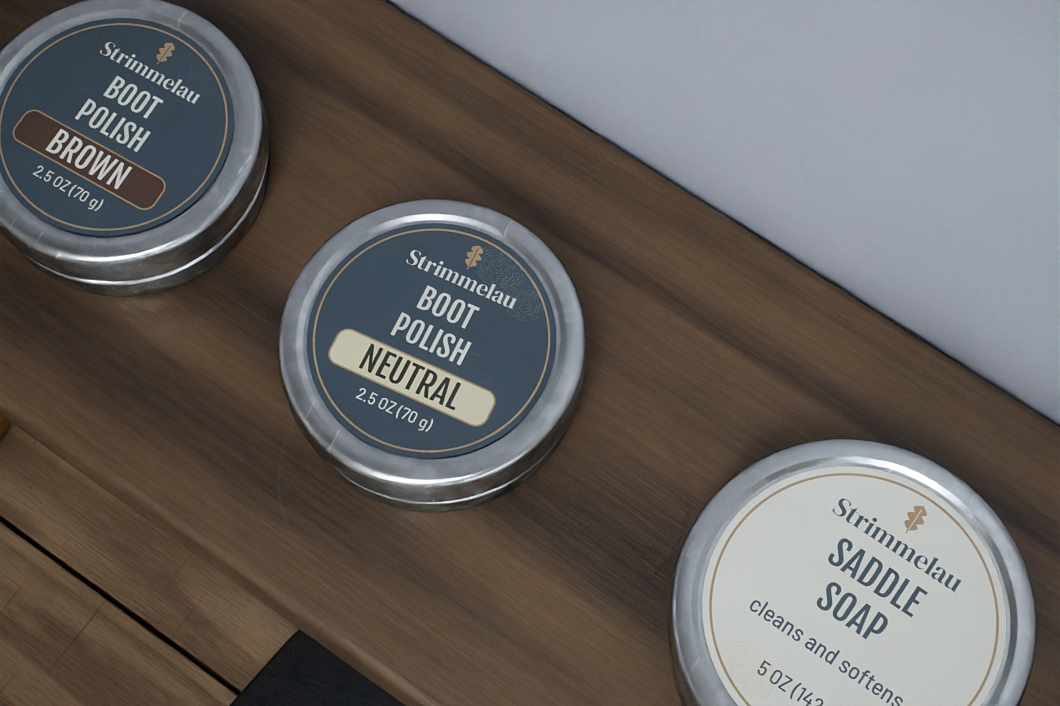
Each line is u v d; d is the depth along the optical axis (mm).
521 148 572
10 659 1093
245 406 547
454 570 531
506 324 526
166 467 541
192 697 1085
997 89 435
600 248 561
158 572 1108
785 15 463
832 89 477
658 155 564
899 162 485
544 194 567
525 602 528
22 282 559
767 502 502
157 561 1110
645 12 502
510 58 572
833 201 523
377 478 513
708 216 564
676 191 567
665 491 538
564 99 573
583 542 534
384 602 529
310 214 565
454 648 525
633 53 524
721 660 489
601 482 539
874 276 543
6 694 1087
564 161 570
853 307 555
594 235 563
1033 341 518
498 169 570
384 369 522
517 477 528
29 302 557
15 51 553
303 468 541
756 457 541
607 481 539
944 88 447
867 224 521
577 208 565
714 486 538
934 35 433
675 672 500
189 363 551
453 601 529
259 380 549
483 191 567
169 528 543
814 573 496
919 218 502
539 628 526
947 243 504
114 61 552
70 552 1112
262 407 547
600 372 549
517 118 575
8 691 1087
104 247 534
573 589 530
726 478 539
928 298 534
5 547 1113
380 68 580
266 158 554
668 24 500
